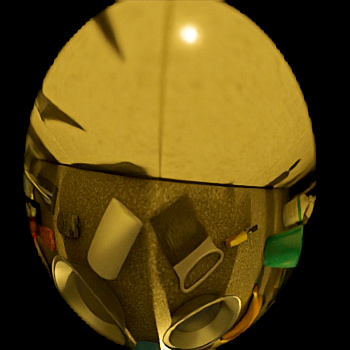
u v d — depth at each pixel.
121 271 0.081
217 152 0.088
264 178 0.125
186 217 0.122
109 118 0.059
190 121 0.063
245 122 0.052
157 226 0.111
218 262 0.094
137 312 0.053
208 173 0.125
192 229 0.117
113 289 0.064
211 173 0.124
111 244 0.062
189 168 0.117
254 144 0.067
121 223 0.072
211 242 0.106
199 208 0.129
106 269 0.052
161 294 0.075
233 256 0.100
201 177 0.136
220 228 0.119
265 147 0.064
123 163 0.116
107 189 0.122
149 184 0.134
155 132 0.074
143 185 0.132
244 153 0.081
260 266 0.081
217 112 0.053
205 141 0.078
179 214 0.120
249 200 0.141
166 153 0.096
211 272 0.087
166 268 0.093
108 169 0.133
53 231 0.054
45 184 0.072
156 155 0.100
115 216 0.072
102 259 0.053
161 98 0.051
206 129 0.067
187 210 0.123
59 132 0.051
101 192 0.118
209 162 0.103
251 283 0.068
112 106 0.051
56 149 0.076
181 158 0.102
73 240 0.074
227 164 0.103
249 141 0.066
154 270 0.090
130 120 0.063
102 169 0.134
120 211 0.075
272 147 0.060
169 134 0.075
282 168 0.084
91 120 0.056
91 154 0.098
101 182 0.124
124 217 0.075
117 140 0.081
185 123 0.065
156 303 0.067
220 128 0.064
